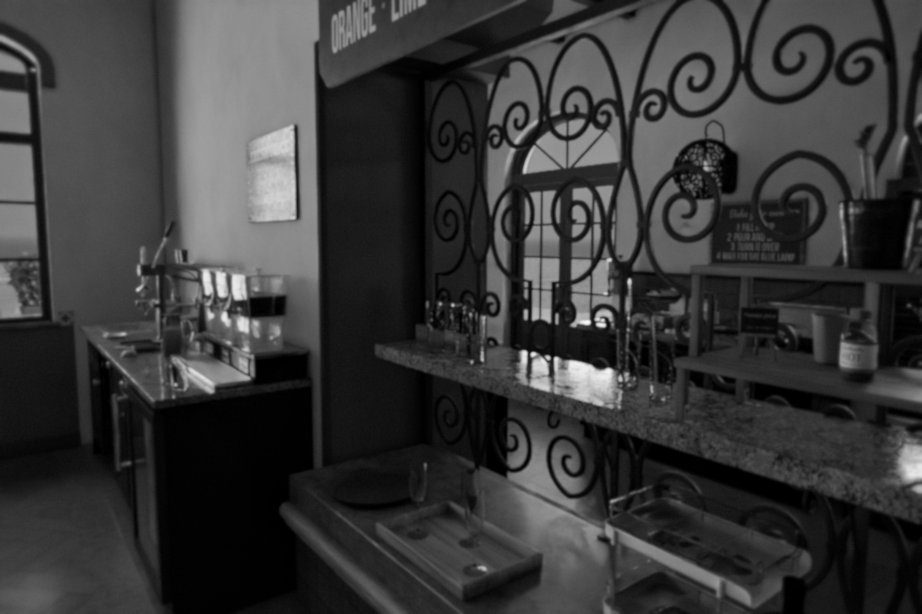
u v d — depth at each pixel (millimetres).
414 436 2753
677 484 3825
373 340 2587
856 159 3592
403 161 2607
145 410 2394
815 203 3785
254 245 3120
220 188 3529
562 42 5346
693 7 4358
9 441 4253
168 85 4388
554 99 5472
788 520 1483
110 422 3850
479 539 1836
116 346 3193
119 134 4510
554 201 2042
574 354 5633
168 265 3948
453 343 2225
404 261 2649
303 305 2660
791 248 3899
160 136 4675
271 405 2526
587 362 4612
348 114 2438
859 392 1041
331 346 2472
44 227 4370
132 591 2643
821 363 1275
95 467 4086
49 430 4390
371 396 2602
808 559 1302
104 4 4390
